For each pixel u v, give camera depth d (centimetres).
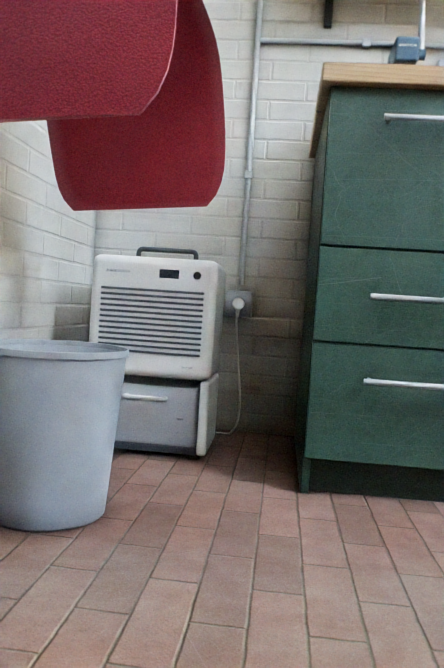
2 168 125.6
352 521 111.9
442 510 121.7
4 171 126.6
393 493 128.1
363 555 96.2
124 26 60.7
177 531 101.2
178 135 114.1
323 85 121.9
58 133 116.4
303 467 127.1
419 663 66.4
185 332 146.5
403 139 120.2
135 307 147.7
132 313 147.9
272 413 186.4
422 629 74.0
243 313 181.3
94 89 60.8
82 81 60.9
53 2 61.5
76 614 72.2
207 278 145.6
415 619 76.4
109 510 109.0
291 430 186.0
